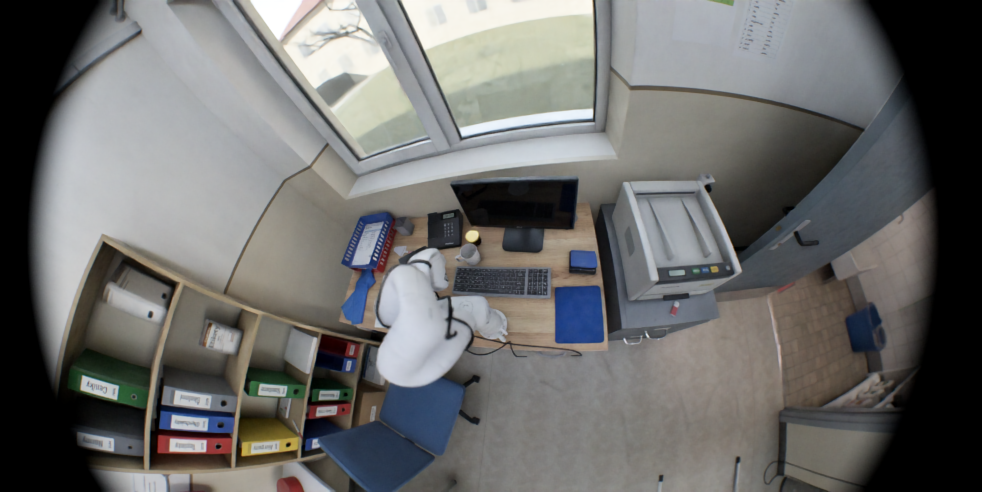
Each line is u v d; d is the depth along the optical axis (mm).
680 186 654
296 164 921
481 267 978
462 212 1217
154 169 315
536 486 886
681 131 571
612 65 579
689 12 250
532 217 839
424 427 900
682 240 602
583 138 869
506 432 1136
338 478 960
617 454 860
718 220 541
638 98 524
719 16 215
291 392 726
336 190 1121
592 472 844
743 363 796
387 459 656
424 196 1119
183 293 458
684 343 1056
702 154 618
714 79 370
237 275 749
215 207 637
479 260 1003
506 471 988
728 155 572
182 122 398
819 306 584
